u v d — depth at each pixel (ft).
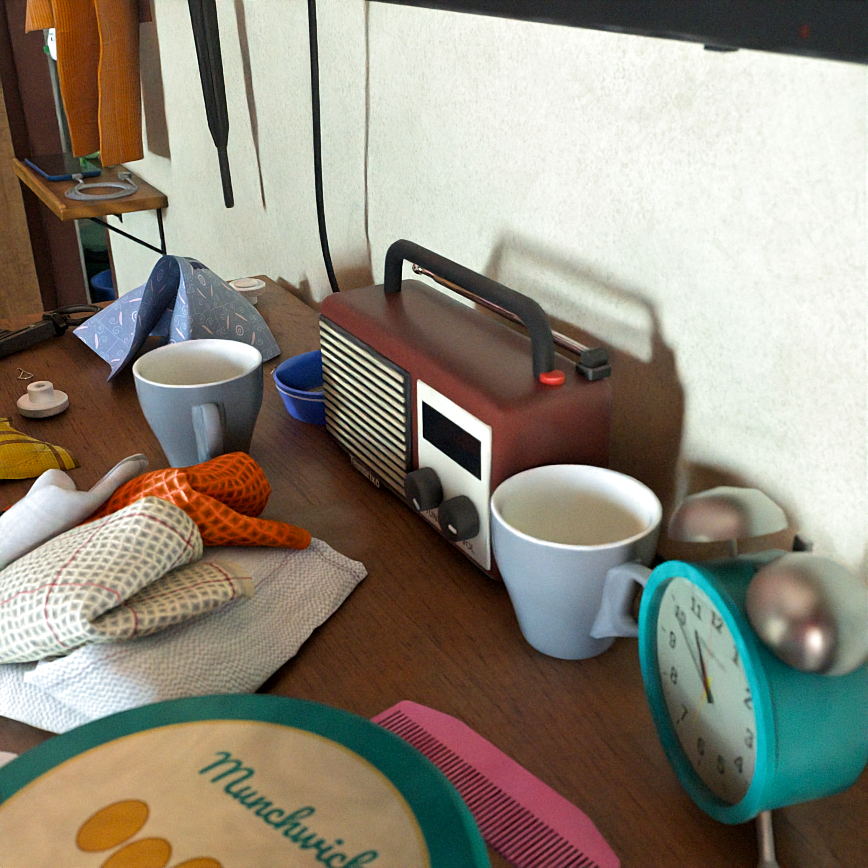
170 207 4.641
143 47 4.441
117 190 4.744
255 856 1.106
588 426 1.834
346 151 2.932
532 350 1.831
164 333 3.053
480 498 1.836
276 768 1.219
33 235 8.536
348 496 2.224
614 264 2.007
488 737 1.569
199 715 1.302
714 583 1.273
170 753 1.244
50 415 2.568
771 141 1.606
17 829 1.143
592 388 1.822
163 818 1.154
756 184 1.652
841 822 1.414
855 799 1.450
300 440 2.464
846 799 1.451
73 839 1.130
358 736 1.265
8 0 7.786
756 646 1.213
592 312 2.103
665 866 1.353
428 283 2.685
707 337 1.829
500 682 1.681
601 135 1.954
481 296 1.939
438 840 1.122
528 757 1.531
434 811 1.158
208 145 3.982
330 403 2.323
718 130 1.696
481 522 1.854
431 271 2.081
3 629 1.558
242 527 1.837
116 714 1.306
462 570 1.968
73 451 2.429
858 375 1.563
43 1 4.204
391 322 2.098
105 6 4.107
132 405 2.654
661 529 2.068
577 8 1.528
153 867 1.095
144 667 1.504
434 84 2.436
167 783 1.201
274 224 3.558
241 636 1.671
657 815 1.430
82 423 2.563
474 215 2.413
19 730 1.597
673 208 1.829
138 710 1.312
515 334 2.031
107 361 2.902
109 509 1.835
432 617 1.838
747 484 1.825
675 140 1.787
